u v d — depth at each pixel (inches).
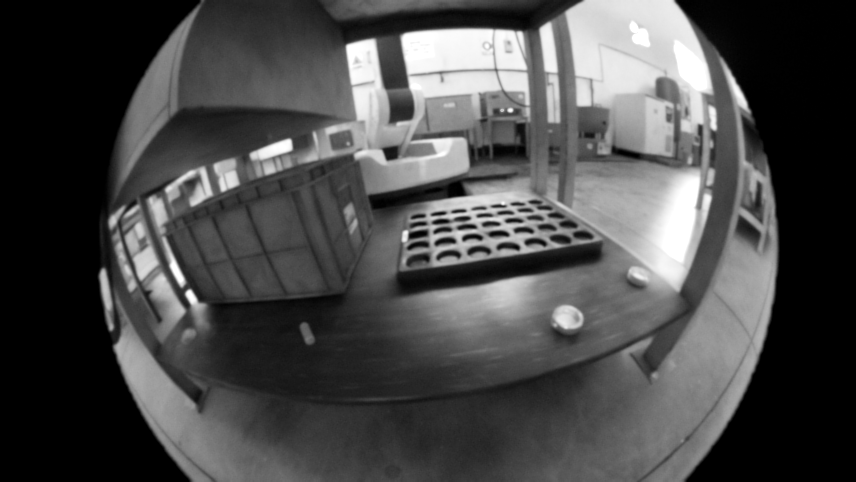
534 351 9.29
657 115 88.34
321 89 15.01
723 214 5.82
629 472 5.93
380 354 10.21
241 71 6.00
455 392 8.18
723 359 7.80
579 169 77.08
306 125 18.64
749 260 14.47
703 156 29.50
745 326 7.72
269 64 7.94
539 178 29.77
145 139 3.03
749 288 10.79
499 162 101.17
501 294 13.09
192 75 3.29
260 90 7.73
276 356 10.07
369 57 96.46
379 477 9.24
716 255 6.61
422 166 32.75
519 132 116.25
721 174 5.43
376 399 8.11
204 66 3.71
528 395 13.34
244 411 12.03
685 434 5.42
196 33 2.16
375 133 35.90
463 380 8.60
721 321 11.16
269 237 12.25
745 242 18.64
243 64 5.98
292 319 12.77
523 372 8.47
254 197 10.97
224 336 11.15
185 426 7.63
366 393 8.35
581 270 13.85
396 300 13.74
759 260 12.12
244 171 25.16
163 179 10.03
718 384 6.35
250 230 11.87
